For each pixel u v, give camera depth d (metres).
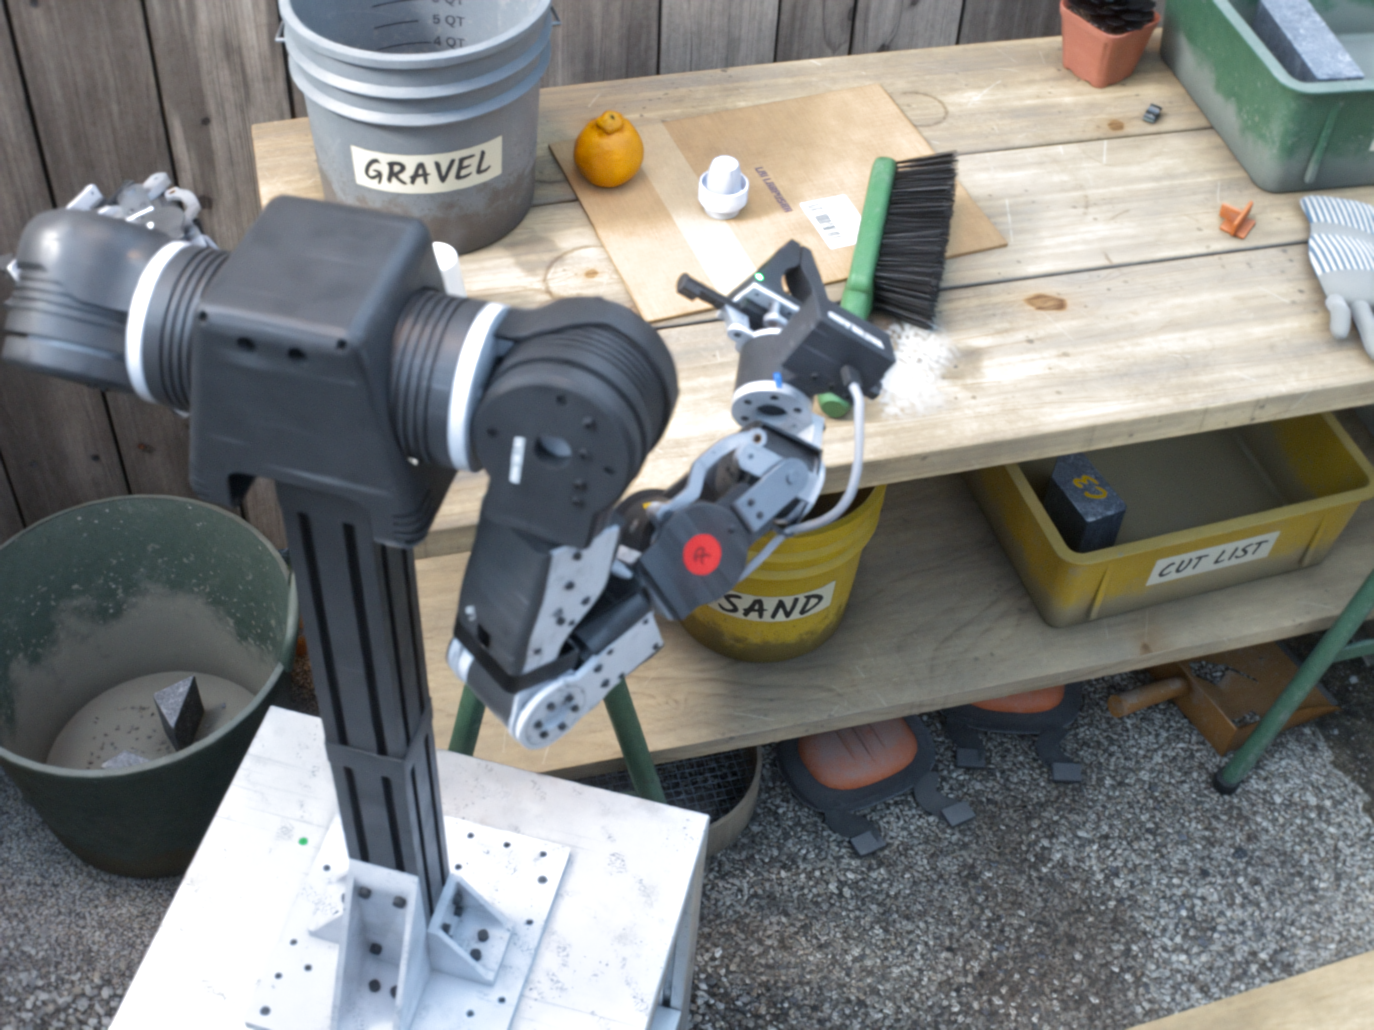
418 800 1.318
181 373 0.980
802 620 1.910
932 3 1.984
